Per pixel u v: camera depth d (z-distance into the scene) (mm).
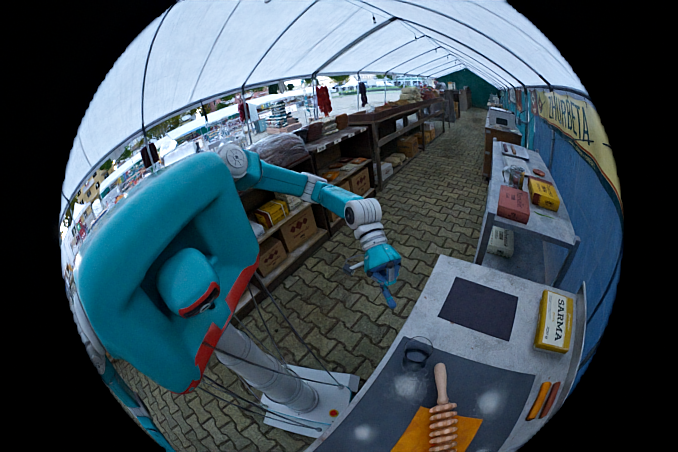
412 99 3570
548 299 429
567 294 435
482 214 2258
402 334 543
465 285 622
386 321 1479
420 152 4199
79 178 1044
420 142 4533
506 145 1425
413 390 390
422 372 423
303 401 754
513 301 519
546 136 1601
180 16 621
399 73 7640
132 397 153
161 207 240
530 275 905
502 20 390
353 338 1413
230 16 1172
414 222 2353
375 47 4024
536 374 299
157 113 2083
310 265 2079
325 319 1576
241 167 488
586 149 492
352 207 499
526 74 1308
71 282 1179
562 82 519
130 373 985
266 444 788
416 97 3682
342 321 1544
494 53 1473
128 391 154
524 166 1101
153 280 310
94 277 115
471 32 1249
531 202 786
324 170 2565
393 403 375
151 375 171
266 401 883
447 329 522
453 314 553
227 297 397
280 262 1971
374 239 482
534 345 368
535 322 431
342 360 1288
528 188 880
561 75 417
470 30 1197
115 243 160
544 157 1773
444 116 5547
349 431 331
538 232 628
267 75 3370
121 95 976
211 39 1395
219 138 6476
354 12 2153
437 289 638
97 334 96
